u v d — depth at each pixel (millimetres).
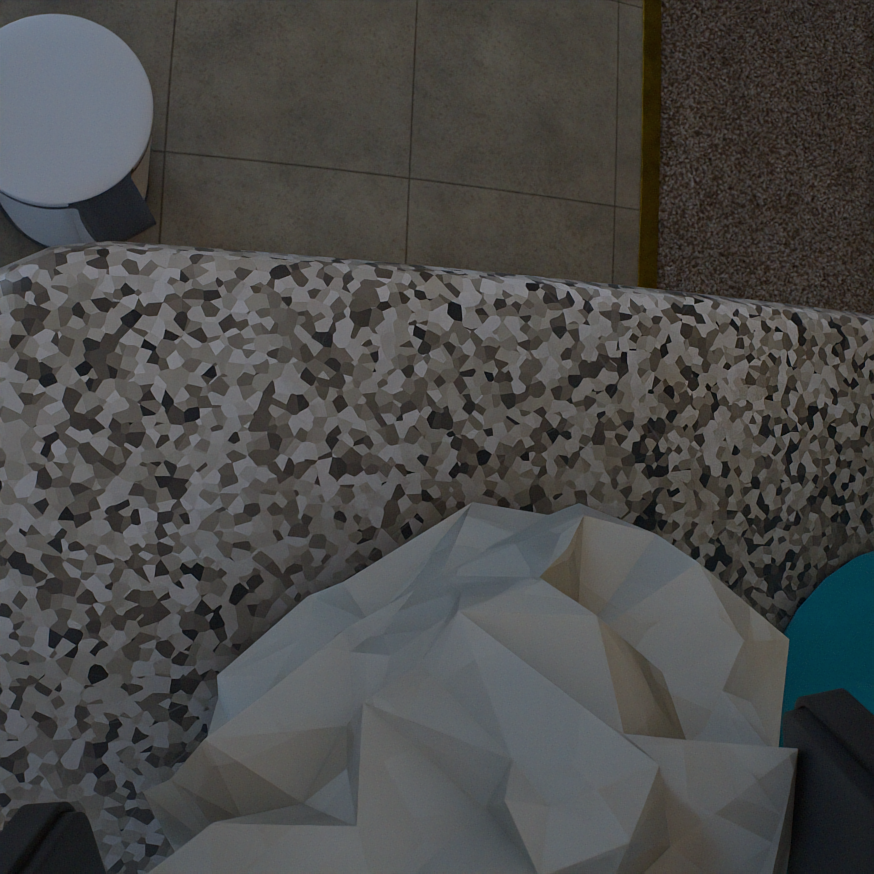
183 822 101
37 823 88
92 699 123
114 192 709
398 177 1075
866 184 1357
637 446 154
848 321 172
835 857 82
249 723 97
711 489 160
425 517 140
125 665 125
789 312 167
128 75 700
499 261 1128
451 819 81
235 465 129
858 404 172
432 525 141
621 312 152
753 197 1276
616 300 152
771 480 165
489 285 144
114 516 123
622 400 152
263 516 131
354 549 136
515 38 1121
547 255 1152
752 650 114
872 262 1367
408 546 127
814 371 167
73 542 121
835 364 169
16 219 827
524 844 76
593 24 1162
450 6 1087
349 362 135
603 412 151
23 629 119
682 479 157
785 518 167
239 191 1008
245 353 129
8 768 119
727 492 161
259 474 130
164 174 976
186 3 972
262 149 1014
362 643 105
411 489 139
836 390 170
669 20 1208
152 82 965
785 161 1294
